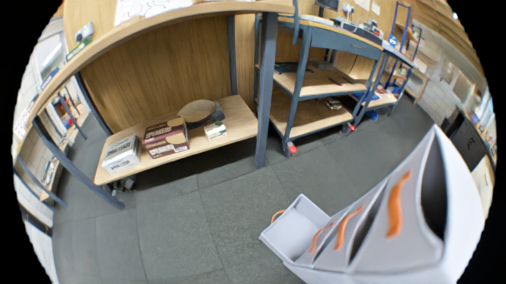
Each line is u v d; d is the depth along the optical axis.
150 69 0.708
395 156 1.066
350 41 0.502
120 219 0.666
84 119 1.506
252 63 0.989
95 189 0.491
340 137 1.203
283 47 0.962
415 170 0.168
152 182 0.882
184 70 0.829
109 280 0.342
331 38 0.471
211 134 0.719
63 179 0.711
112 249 0.509
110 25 0.339
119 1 0.242
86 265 0.311
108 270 0.392
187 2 0.421
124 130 0.817
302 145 1.129
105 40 0.164
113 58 0.507
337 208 0.796
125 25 0.180
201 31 0.679
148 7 0.353
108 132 0.758
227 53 0.863
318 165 1.009
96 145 1.091
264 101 0.595
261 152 0.862
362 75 1.522
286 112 1.070
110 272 0.389
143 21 0.194
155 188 0.855
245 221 0.761
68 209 0.535
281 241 0.680
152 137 0.603
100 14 0.229
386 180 0.291
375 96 1.157
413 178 0.163
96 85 0.538
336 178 0.937
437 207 0.153
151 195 0.819
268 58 0.453
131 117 0.862
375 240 0.165
